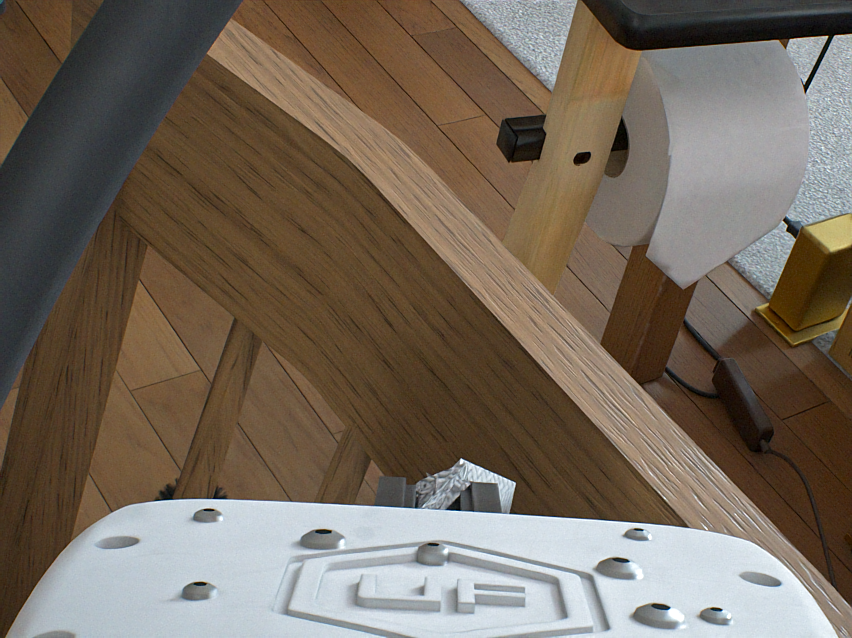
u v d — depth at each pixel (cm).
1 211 6.8
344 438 51.5
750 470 173.3
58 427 62.0
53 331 60.6
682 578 19.5
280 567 18.6
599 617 17.8
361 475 52.1
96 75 6.7
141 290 174.1
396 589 18.3
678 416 177.3
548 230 87.3
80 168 6.8
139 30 6.7
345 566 19.0
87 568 18.6
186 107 51.8
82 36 6.8
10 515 65.9
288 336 52.6
